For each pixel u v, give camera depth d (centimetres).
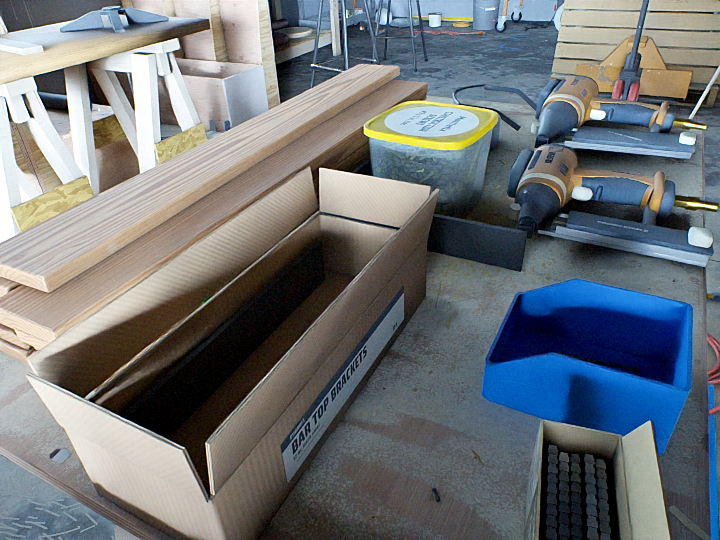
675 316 44.8
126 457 32.1
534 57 475.6
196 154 68.9
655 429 38.7
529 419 43.5
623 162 85.8
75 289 47.1
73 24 201.8
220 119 336.7
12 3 321.0
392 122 70.2
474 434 42.5
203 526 32.4
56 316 43.9
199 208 59.5
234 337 48.0
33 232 52.8
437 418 44.0
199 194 61.0
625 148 84.6
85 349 36.1
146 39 189.5
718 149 282.1
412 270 52.0
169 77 213.3
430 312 55.7
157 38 193.5
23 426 45.3
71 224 53.9
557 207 67.2
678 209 71.9
